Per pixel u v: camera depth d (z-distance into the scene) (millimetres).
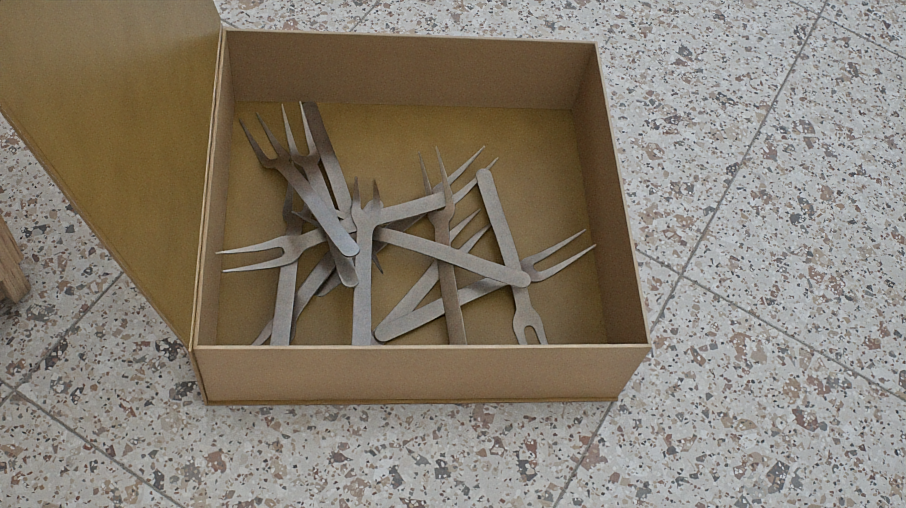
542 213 857
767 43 1012
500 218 832
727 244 870
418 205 824
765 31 1022
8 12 430
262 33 810
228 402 735
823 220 897
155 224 602
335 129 880
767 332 826
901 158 950
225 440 723
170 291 617
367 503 710
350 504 708
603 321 807
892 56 1026
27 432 707
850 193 918
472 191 861
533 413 763
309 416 740
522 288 801
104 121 534
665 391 786
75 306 765
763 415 784
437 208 827
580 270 830
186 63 695
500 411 761
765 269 861
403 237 798
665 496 739
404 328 776
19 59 438
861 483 762
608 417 768
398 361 688
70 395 726
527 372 720
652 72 971
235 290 783
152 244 593
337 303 787
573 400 769
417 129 890
